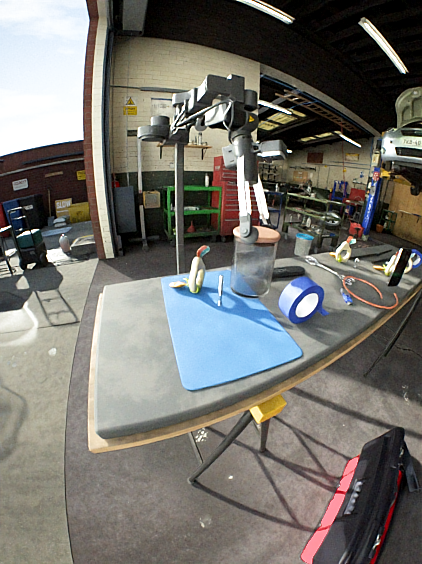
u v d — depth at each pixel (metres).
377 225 5.523
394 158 2.126
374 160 3.477
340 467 0.535
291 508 0.423
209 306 0.415
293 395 0.914
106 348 0.296
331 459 0.578
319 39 1.589
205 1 1.093
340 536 0.199
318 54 1.877
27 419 0.611
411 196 4.700
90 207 2.051
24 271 2.012
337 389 0.914
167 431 0.211
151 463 0.593
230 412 0.242
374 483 0.284
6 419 0.561
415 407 0.684
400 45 1.030
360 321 0.374
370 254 0.774
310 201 9.398
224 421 0.799
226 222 2.894
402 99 1.775
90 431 0.191
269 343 0.324
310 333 0.348
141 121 2.162
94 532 0.289
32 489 0.344
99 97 1.474
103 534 0.293
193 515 0.418
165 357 0.293
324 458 0.590
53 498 0.350
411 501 0.276
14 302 1.428
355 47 1.497
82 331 1.252
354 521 0.215
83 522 0.311
